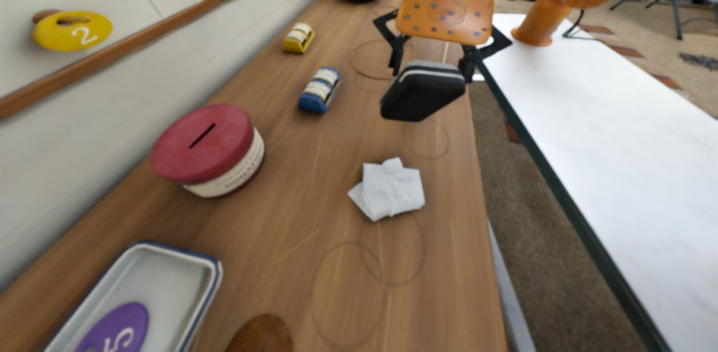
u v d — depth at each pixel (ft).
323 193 0.997
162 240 0.853
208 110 0.984
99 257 0.810
